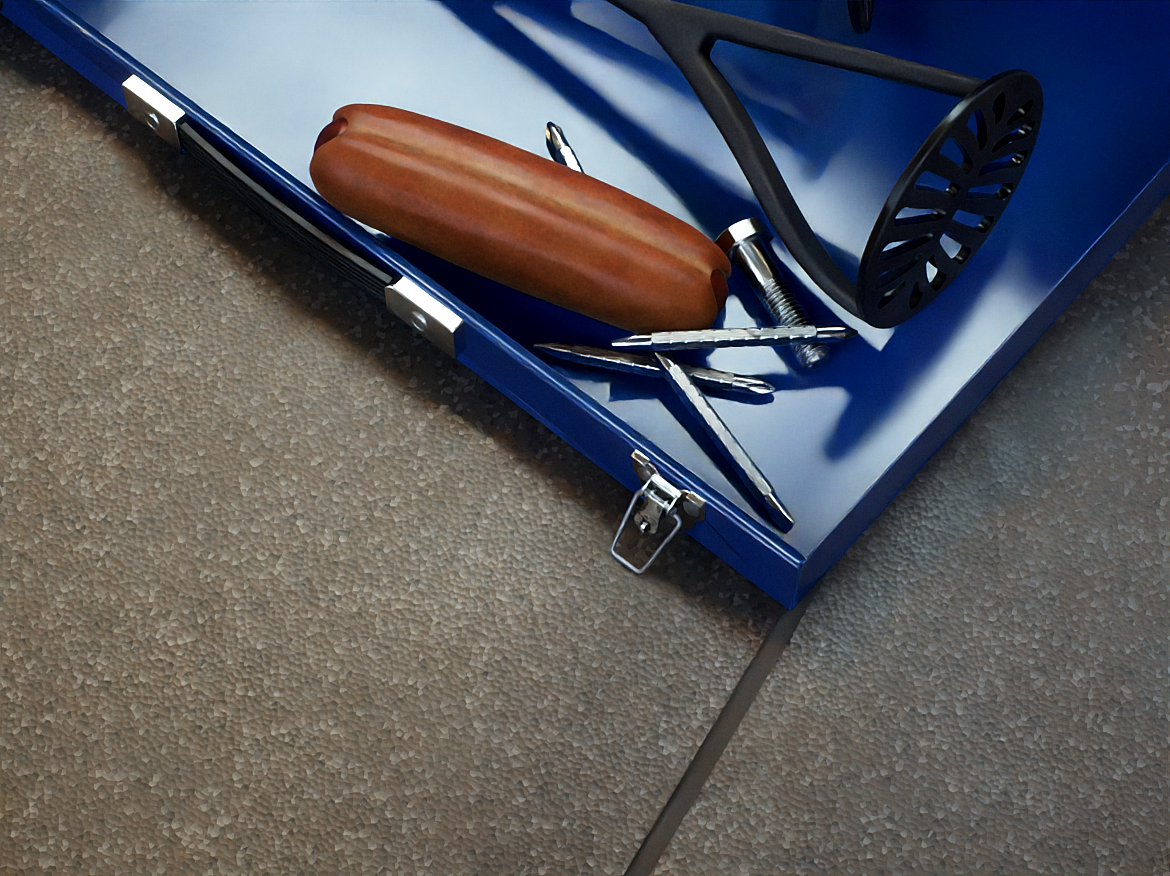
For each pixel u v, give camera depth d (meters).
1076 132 0.876
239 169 0.831
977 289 0.842
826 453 0.809
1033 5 0.906
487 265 0.808
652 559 0.784
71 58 0.884
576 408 0.786
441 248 0.809
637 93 0.884
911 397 0.820
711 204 0.859
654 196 0.861
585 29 0.899
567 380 0.787
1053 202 0.860
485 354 0.807
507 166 0.811
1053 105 0.882
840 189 0.863
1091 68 0.891
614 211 0.813
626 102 0.882
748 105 0.881
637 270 0.806
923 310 0.837
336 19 0.901
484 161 0.810
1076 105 0.882
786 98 0.883
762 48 0.826
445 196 0.801
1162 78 0.889
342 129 0.811
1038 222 0.856
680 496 0.772
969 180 0.796
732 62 0.891
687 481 0.769
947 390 0.822
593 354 0.821
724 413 0.817
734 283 0.843
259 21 0.901
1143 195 0.830
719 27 0.833
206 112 0.841
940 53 0.894
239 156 0.836
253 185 0.828
